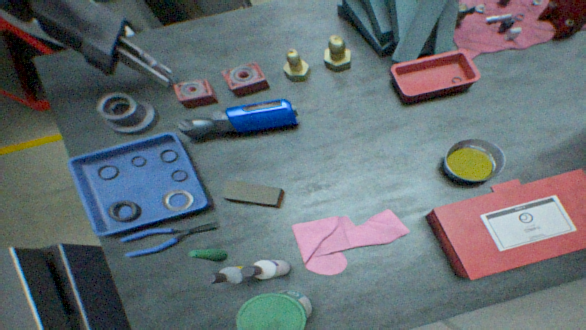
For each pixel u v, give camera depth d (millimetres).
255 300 256
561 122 352
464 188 337
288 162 341
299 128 349
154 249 312
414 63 340
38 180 1270
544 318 294
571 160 344
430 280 320
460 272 301
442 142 347
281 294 256
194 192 332
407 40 316
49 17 242
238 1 1392
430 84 356
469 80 336
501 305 380
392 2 295
